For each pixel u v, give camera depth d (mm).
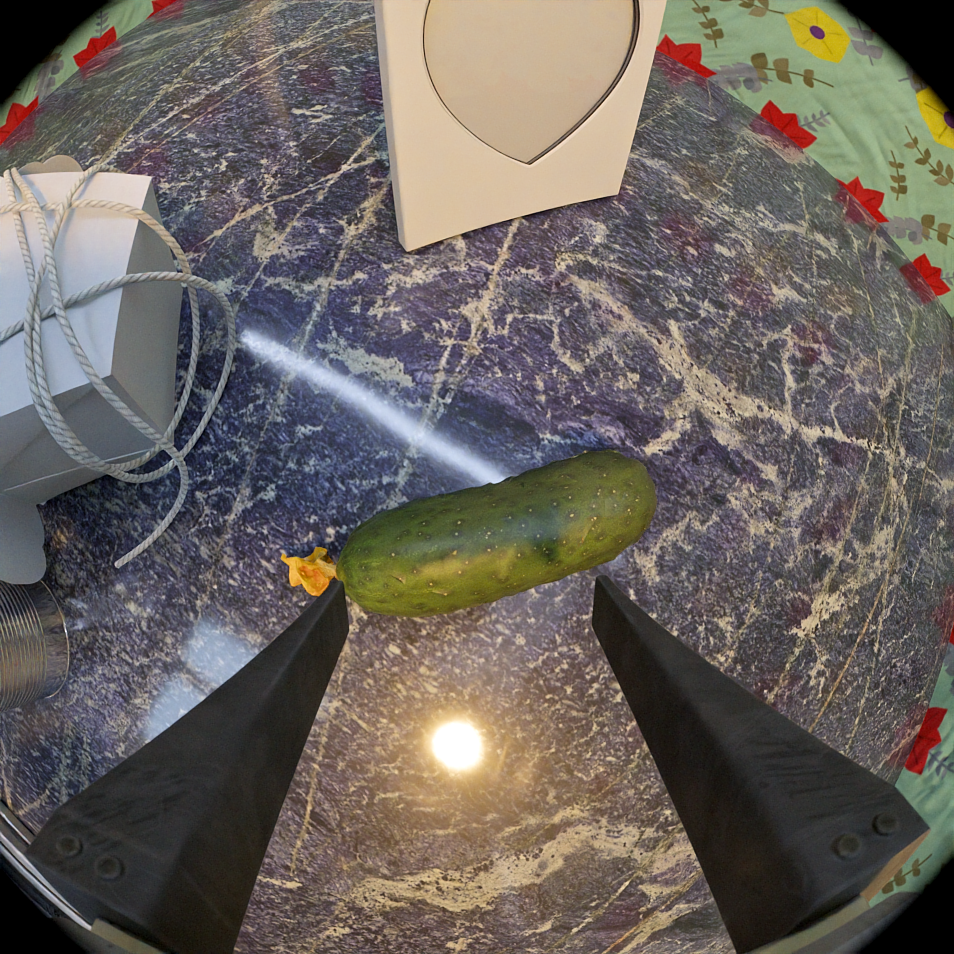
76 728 174
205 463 210
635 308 256
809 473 260
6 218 95
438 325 236
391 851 194
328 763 198
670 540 238
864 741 243
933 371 315
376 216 241
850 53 181
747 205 291
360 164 246
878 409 284
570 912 198
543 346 243
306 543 212
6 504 143
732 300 270
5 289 98
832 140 296
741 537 245
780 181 309
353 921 181
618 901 203
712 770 61
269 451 215
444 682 212
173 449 155
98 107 227
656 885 207
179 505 189
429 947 184
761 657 237
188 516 205
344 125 250
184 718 67
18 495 152
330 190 240
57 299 104
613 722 220
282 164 239
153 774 51
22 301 103
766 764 53
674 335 257
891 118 213
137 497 201
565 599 226
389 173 247
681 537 239
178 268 220
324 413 222
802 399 268
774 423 260
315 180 240
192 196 228
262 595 205
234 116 241
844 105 245
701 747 66
